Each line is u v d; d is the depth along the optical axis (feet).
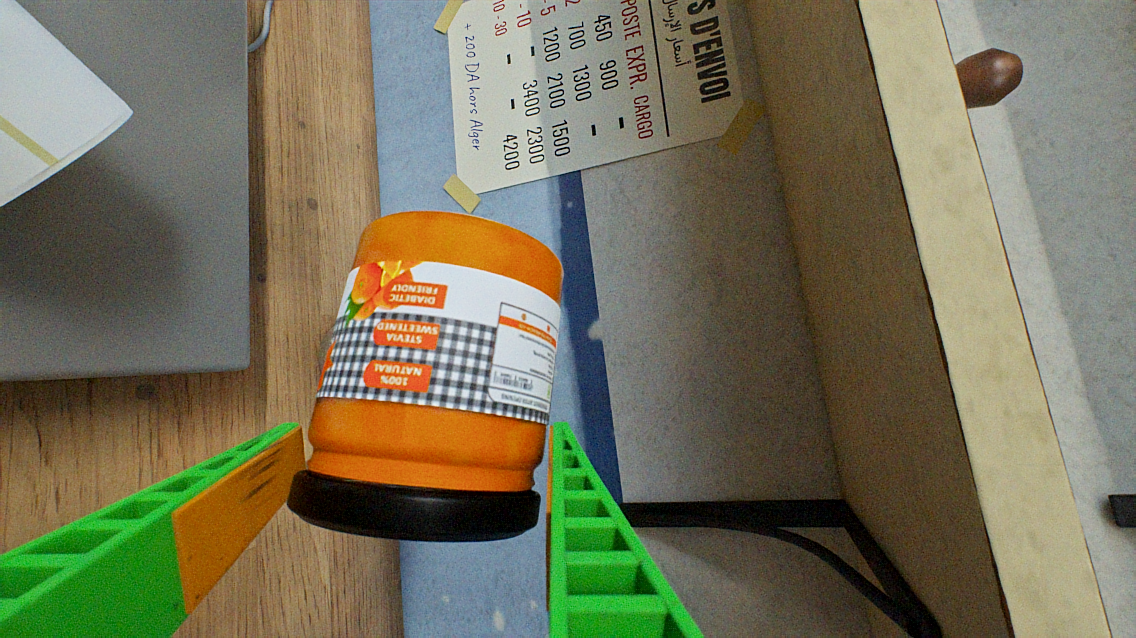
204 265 0.817
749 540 1.132
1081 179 0.997
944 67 0.471
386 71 1.696
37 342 0.604
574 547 0.260
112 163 0.713
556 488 0.298
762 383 1.162
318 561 1.174
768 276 1.185
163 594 0.270
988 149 1.059
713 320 1.218
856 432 0.836
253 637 0.999
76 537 0.256
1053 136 1.021
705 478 1.181
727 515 1.131
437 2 1.651
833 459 1.093
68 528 0.255
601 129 1.379
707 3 1.313
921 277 0.462
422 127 1.611
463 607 1.362
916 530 0.603
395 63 1.686
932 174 0.465
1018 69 0.676
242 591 0.994
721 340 1.206
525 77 1.488
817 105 0.724
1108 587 0.913
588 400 1.305
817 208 0.839
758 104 1.234
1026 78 1.050
